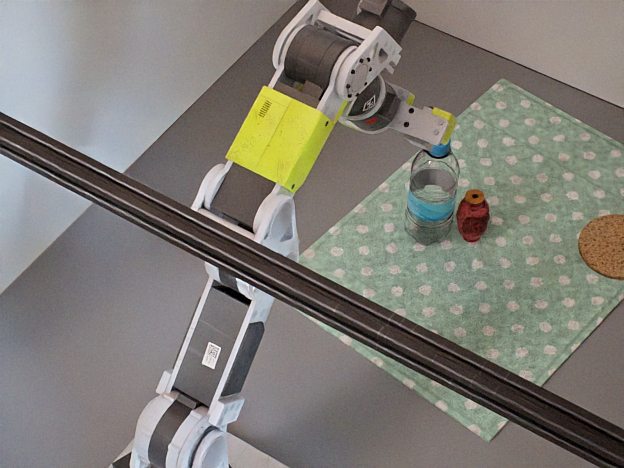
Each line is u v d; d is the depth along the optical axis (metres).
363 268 1.835
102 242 1.875
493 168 1.936
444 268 1.832
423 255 1.846
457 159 1.947
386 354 0.949
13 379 1.745
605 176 1.923
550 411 0.900
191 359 1.500
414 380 1.728
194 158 1.963
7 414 1.714
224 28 2.013
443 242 1.858
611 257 1.829
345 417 1.702
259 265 0.975
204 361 1.493
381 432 1.688
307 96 1.411
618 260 1.826
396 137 1.980
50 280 1.838
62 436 1.694
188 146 1.977
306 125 1.401
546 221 1.877
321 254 1.850
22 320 1.800
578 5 1.932
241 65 2.074
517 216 1.883
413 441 1.680
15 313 1.807
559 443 0.903
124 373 1.747
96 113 1.837
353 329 0.956
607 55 1.960
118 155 1.922
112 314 1.803
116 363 1.757
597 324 1.773
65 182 1.043
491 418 1.692
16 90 1.679
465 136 1.973
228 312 1.481
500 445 1.674
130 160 1.952
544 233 1.864
